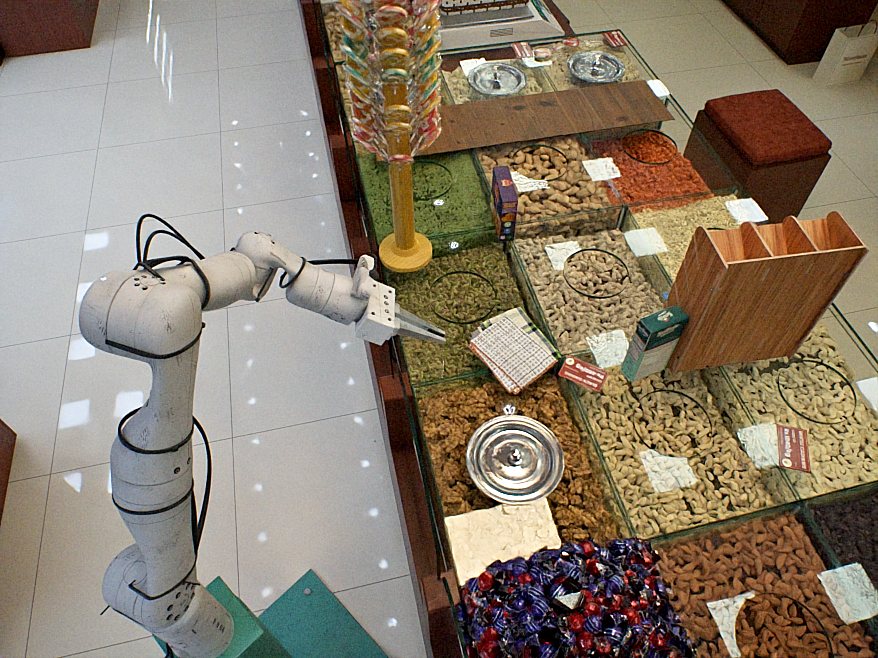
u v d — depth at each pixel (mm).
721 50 3906
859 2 3584
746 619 1157
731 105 2700
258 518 2111
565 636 898
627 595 970
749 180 2580
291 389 2413
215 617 1034
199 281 819
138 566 868
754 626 1150
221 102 3530
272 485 2181
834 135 3399
